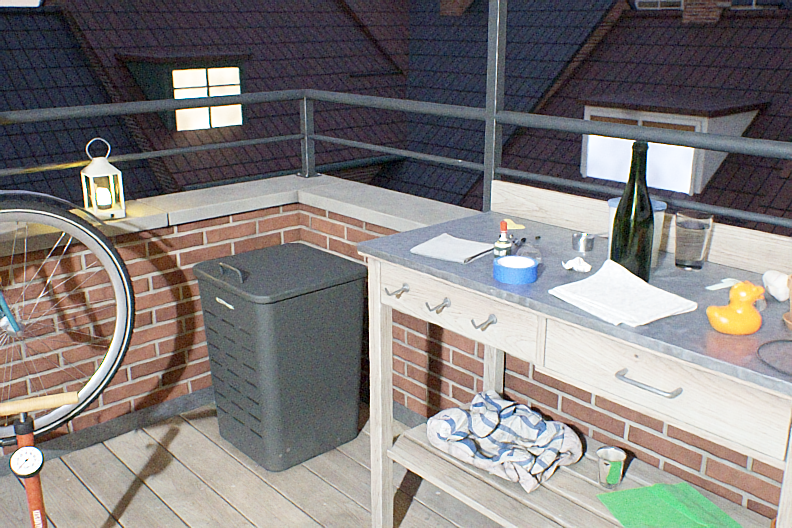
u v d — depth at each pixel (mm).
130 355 2774
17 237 2420
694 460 2002
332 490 2479
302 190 3055
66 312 2587
